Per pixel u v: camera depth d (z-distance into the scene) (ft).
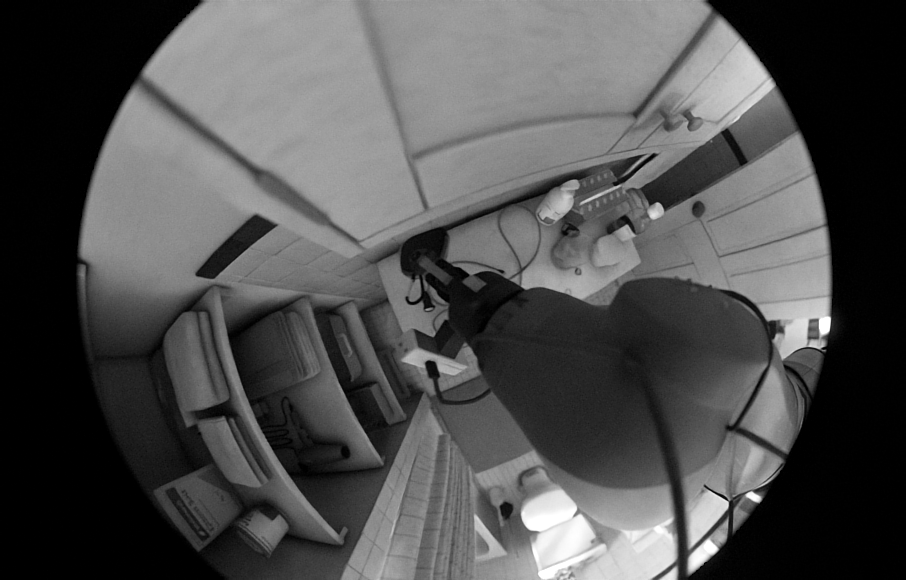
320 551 0.576
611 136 0.398
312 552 0.542
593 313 0.390
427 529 1.474
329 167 0.234
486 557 2.522
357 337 3.263
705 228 1.775
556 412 0.299
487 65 0.183
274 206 0.236
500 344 0.451
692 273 2.355
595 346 0.252
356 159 0.246
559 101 0.274
